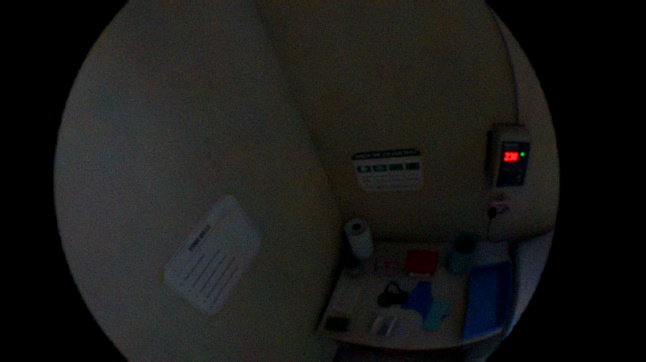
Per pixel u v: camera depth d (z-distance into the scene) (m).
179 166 0.419
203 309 0.427
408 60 0.556
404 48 0.535
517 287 0.436
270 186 0.691
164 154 0.384
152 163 0.358
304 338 0.830
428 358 0.903
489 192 0.686
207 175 0.487
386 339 0.690
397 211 0.991
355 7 0.499
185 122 0.428
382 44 0.558
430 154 0.737
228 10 0.486
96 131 0.226
